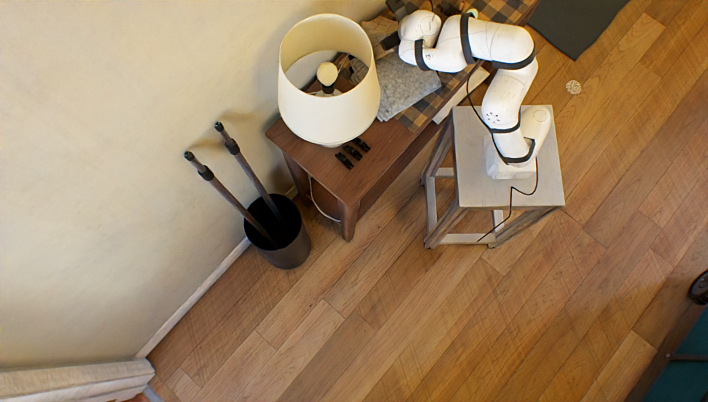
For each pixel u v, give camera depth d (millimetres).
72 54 802
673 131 2393
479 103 2440
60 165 952
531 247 2254
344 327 2170
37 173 917
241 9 1076
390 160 1523
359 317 2180
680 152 2365
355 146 1536
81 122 920
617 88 2454
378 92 1295
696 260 2231
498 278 2219
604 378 2106
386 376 2116
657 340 2144
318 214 2302
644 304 2184
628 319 2168
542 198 1554
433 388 2102
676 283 2206
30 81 772
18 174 882
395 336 2158
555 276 2219
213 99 1229
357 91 1143
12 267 1042
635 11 2565
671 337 2147
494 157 1511
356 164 1520
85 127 937
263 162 1770
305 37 1269
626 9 2569
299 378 2117
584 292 2200
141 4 846
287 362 2134
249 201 1925
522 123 1328
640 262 2232
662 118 2410
